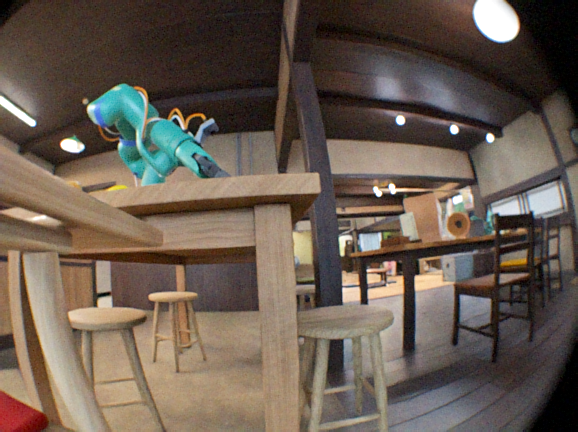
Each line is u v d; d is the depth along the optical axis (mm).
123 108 579
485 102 1963
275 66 2147
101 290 4267
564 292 854
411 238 1452
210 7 1360
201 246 386
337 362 1121
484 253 2924
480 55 1278
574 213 1173
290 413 323
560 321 563
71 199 117
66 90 1869
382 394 485
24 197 77
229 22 1545
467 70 1491
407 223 1475
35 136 2463
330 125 3089
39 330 103
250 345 1658
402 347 1218
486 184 3062
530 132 1797
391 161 3417
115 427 560
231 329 2156
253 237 387
